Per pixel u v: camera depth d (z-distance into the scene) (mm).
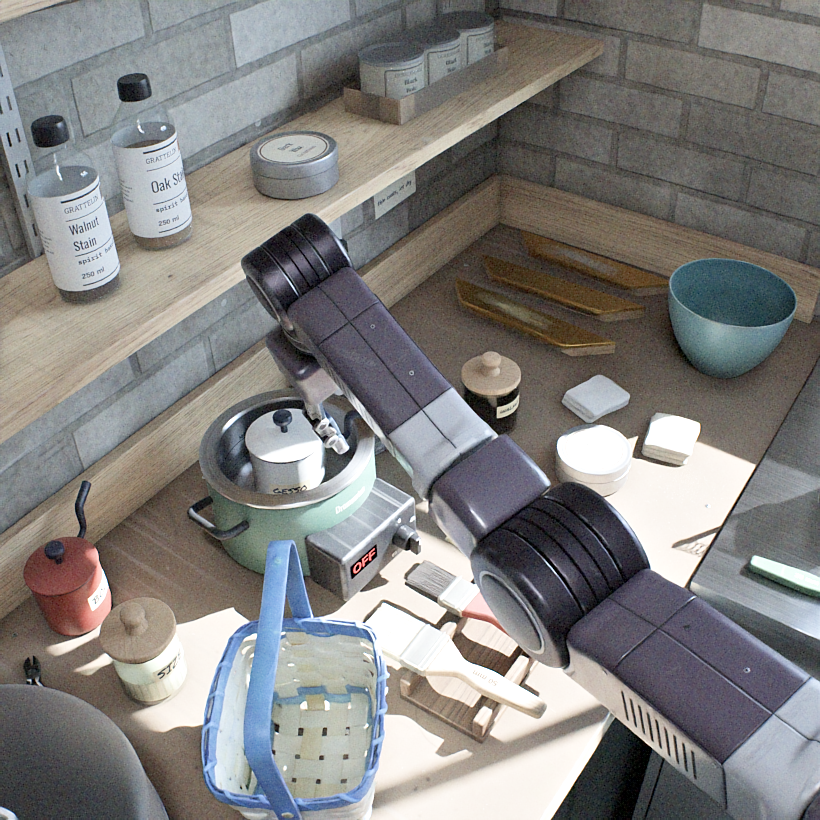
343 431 1113
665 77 1376
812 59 1230
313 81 1176
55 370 760
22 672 968
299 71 1148
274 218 949
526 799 852
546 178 1607
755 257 1427
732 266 1356
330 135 1108
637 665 517
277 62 1110
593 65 1435
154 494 1174
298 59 1138
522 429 1256
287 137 1012
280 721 917
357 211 1359
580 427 1195
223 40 1025
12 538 998
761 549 1067
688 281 1360
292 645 884
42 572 971
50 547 965
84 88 896
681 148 1425
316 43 1154
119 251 909
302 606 859
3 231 879
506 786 863
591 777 1228
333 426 925
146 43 938
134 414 1125
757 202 1398
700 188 1444
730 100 1335
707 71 1331
